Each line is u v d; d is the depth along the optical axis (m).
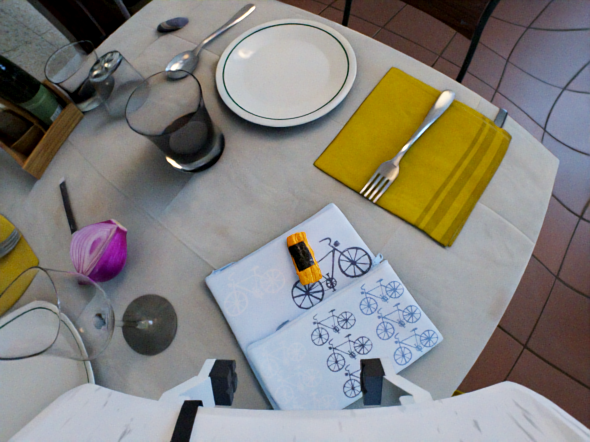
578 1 1.407
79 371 0.354
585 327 0.962
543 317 0.986
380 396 0.149
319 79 0.453
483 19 0.550
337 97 0.429
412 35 1.418
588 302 0.984
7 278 0.412
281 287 0.366
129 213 0.424
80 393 0.112
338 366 0.330
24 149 0.457
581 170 1.140
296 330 0.344
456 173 0.397
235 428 0.106
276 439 0.101
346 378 0.325
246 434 0.103
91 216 0.428
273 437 0.102
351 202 0.400
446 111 0.425
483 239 0.371
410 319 0.335
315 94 0.446
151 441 0.092
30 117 0.435
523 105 1.260
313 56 0.467
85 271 0.361
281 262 0.373
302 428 0.106
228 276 0.372
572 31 1.363
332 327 0.345
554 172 0.386
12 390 0.356
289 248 0.366
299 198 0.408
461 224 0.376
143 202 0.427
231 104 0.440
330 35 0.466
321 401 0.319
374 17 1.473
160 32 0.530
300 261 0.360
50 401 0.346
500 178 0.391
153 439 0.094
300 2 1.548
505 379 0.940
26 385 0.355
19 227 0.441
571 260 1.033
